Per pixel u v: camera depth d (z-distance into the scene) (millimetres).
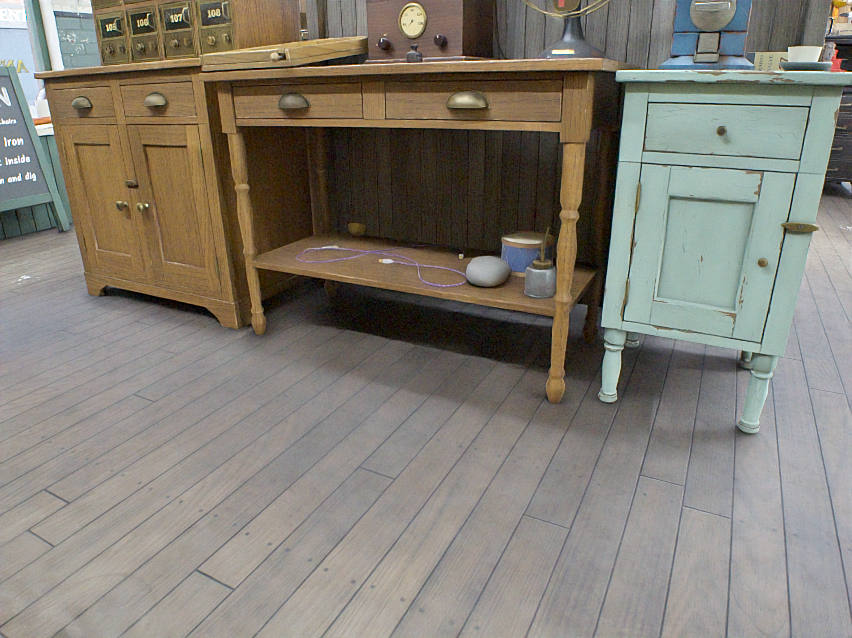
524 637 782
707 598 832
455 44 1409
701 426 1262
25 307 2029
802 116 978
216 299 1812
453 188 1822
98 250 2033
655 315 1223
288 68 1343
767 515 992
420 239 1942
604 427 1268
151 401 1399
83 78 1762
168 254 1866
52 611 820
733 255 1119
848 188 4178
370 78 1291
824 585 842
